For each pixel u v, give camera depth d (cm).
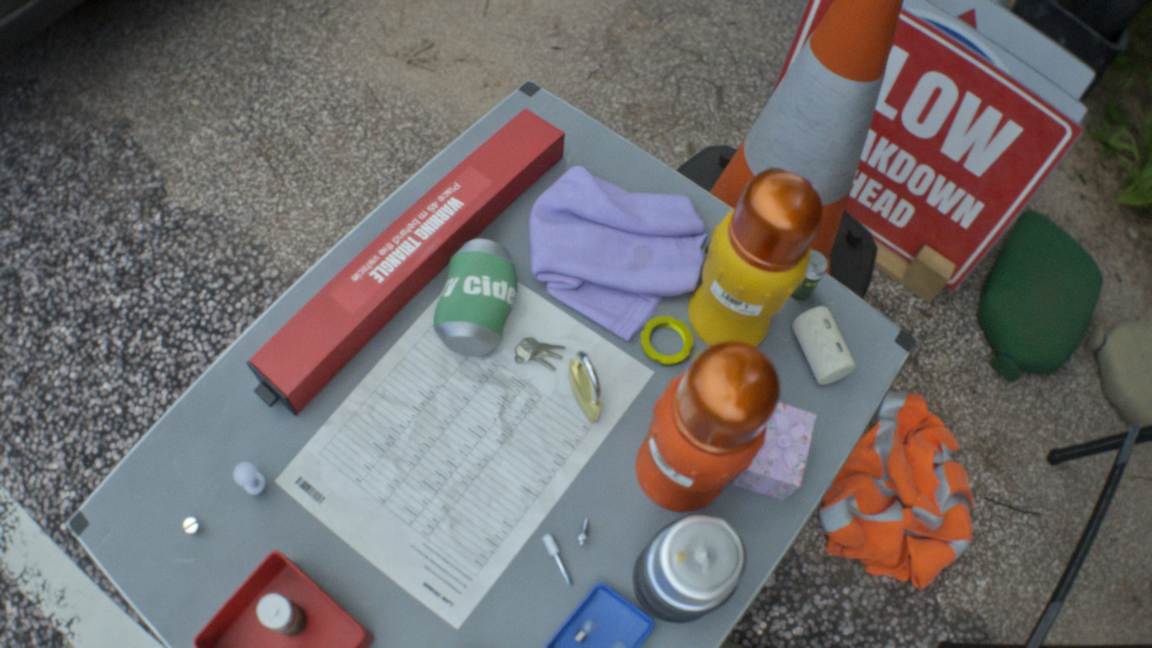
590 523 77.6
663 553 65.5
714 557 64.9
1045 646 112.9
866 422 84.7
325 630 70.2
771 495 79.7
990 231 156.4
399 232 84.8
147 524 72.7
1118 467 132.9
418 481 77.9
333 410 80.4
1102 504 129.2
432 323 85.6
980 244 160.7
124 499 73.5
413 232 84.9
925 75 139.8
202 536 73.0
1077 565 123.4
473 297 81.9
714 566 65.0
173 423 77.9
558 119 99.7
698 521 66.6
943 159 151.6
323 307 80.2
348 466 77.9
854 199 175.4
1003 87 130.1
